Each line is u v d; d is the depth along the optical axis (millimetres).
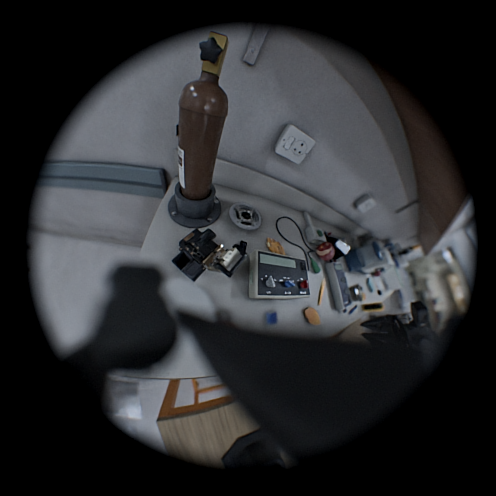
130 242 806
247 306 277
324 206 526
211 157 188
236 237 349
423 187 264
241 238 354
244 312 267
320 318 347
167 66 95
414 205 450
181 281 81
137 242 823
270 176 408
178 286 78
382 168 309
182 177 210
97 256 688
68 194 270
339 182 410
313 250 466
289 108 204
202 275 266
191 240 244
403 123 140
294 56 98
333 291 413
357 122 199
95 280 618
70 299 442
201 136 142
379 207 520
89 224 509
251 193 460
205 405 180
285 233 445
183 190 242
